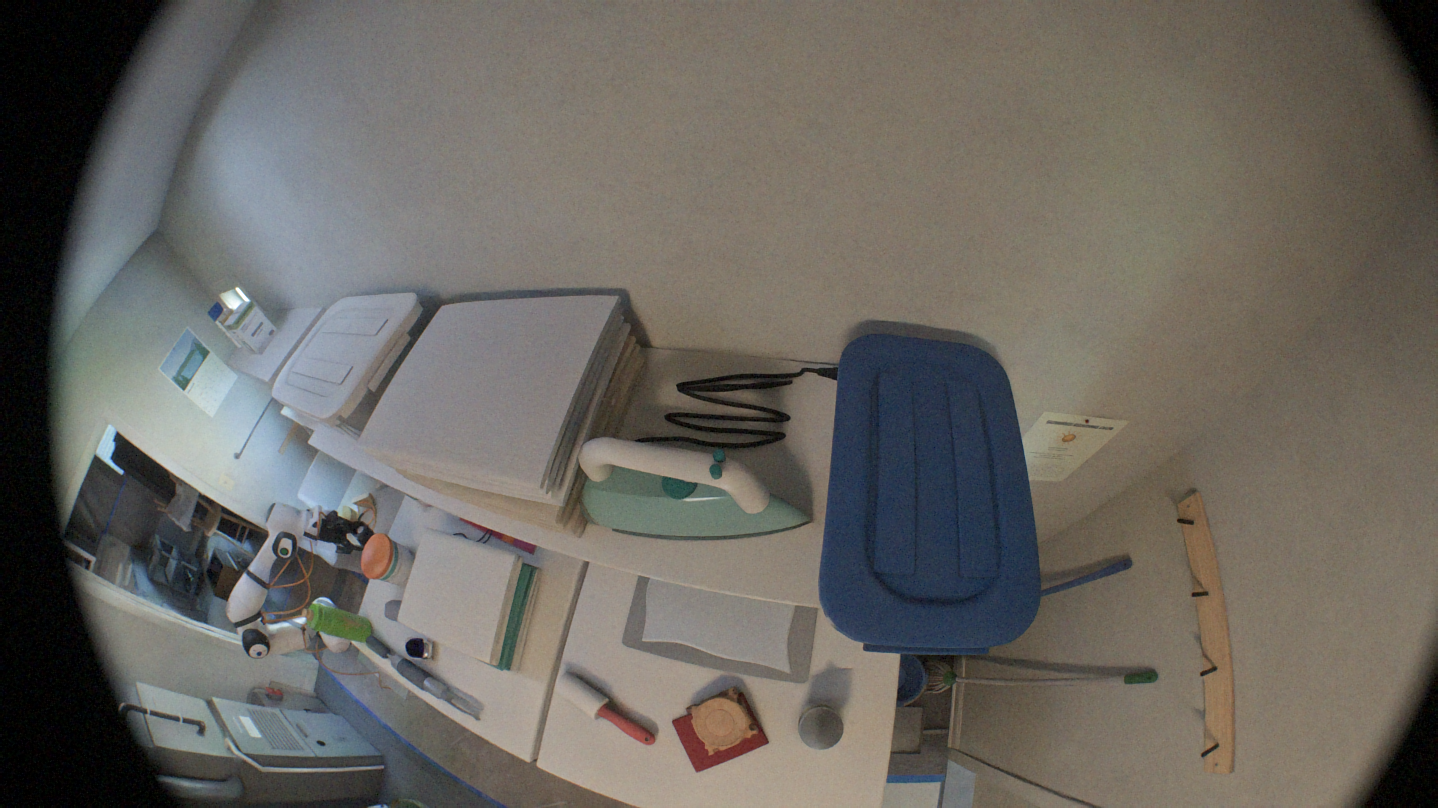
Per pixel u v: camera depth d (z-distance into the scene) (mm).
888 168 368
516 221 481
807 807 496
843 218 427
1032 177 333
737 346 637
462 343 495
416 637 622
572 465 437
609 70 312
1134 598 693
